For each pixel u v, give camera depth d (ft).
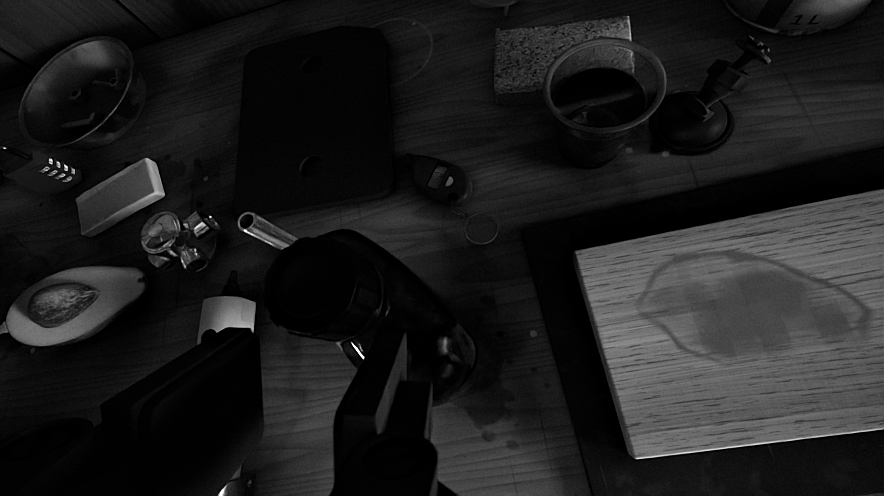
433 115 1.275
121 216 1.397
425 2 1.426
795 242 0.883
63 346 1.311
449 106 1.273
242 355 0.317
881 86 1.015
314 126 1.316
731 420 0.812
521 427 0.956
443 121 1.261
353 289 0.392
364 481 0.174
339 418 0.219
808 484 0.805
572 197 1.099
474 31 1.341
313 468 1.029
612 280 0.940
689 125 1.030
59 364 1.293
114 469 0.207
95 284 1.239
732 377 0.833
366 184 1.207
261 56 1.466
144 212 1.410
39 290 1.171
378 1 1.476
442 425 0.995
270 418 1.092
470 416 0.987
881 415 0.765
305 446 1.050
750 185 0.998
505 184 1.152
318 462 1.031
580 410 0.929
